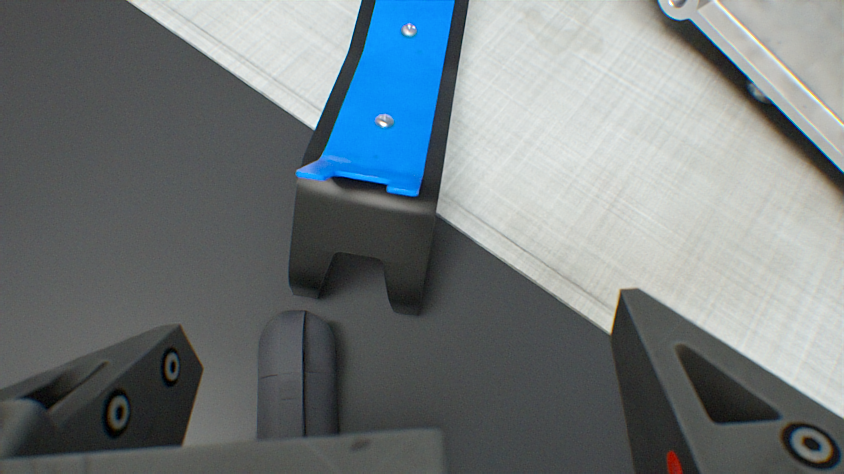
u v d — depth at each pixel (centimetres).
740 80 28.5
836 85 23.7
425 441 7.0
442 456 6.9
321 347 19.8
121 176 24.3
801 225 25.4
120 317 21.9
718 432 9.5
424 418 21.2
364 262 23.5
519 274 23.8
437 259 23.8
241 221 23.8
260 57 26.9
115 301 22.1
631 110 27.3
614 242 24.4
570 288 23.4
